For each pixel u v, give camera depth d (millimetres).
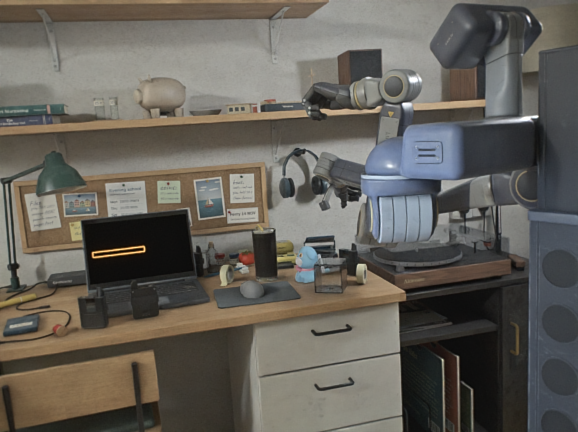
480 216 2235
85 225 1648
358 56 1810
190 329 1356
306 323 1456
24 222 1792
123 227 1676
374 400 1540
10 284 1819
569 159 833
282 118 1729
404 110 1096
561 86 827
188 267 1707
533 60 1981
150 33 1823
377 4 2005
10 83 1738
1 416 1267
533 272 892
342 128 2036
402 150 831
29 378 1275
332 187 1611
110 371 1329
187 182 1907
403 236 896
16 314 1510
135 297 1394
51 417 1301
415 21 2051
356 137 2054
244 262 1870
